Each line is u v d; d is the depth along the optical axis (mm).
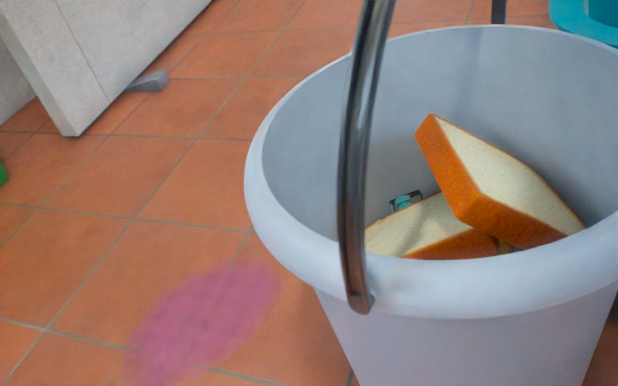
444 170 397
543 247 261
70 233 824
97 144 1012
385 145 510
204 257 718
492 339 316
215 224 763
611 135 392
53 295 729
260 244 712
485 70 459
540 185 454
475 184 366
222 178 841
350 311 348
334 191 495
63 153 1016
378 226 522
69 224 842
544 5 1020
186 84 1115
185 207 807
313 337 585
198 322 636
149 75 1139
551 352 341
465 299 262
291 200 425
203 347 607
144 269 727
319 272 295
